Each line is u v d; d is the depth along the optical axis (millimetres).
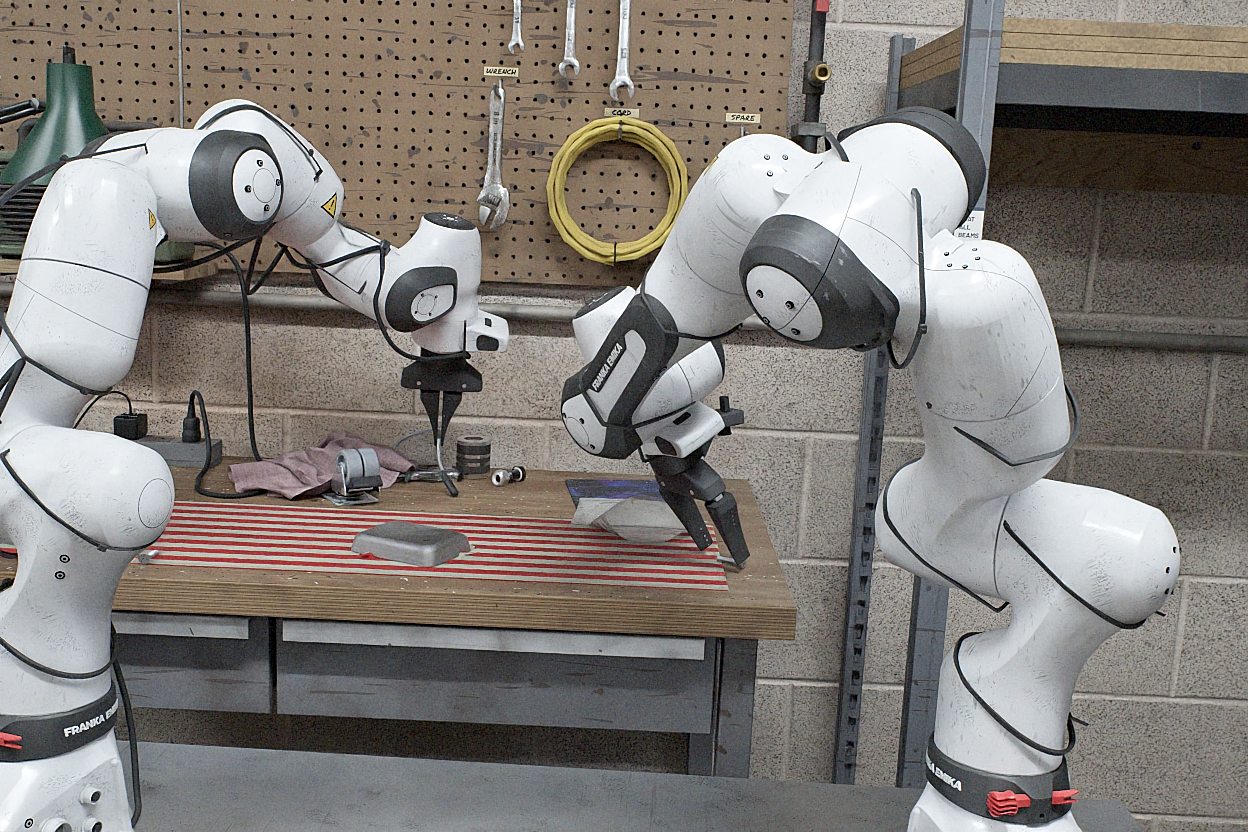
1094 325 1870
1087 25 1317
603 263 1839
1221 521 1921
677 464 1377
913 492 1049
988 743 1045
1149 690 1972
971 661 1055
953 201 906
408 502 1682
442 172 1818
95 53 1795
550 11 1775
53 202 1089
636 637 1337
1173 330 1869
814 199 877
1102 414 1893
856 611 1872
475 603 1323
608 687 1375
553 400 1901
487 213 1780
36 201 1710
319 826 1184
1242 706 1975
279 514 1591
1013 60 1325
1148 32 1318
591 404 1189
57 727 1081
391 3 1776
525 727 1998
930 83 1528
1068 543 986
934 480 1000
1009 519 1018
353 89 1799
